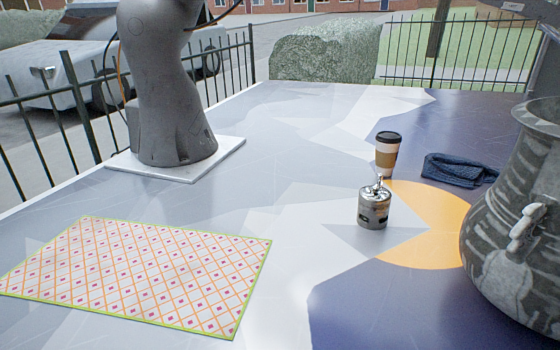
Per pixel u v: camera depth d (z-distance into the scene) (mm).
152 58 796
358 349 437
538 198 383
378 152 826
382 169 841
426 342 443
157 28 768
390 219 689
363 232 654
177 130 905
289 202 761
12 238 679
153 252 620
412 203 739
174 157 913
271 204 756
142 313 498
